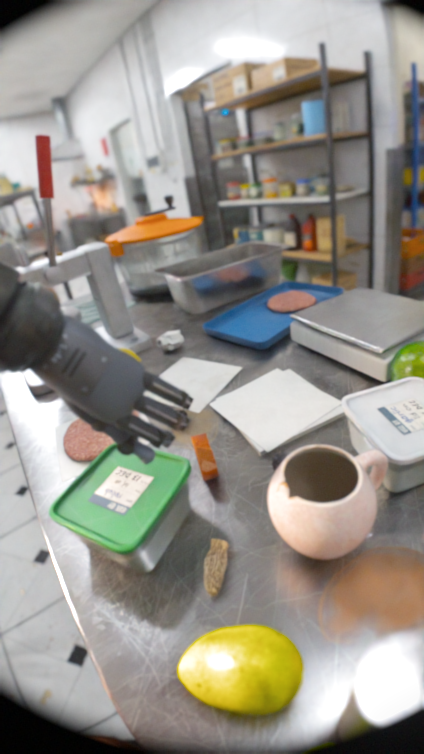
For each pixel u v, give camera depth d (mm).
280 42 2263
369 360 485
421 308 543
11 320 201
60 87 5061
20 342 204
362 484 252
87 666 921
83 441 463
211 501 362
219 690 178
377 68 1868
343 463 304
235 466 399
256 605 264
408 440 314
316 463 319
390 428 331
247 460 404
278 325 706
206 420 480
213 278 813
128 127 7213
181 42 3001
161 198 4549
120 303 706
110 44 3841
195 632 252
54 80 4654
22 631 1026
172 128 3715
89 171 6189
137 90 3912
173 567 303
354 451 389
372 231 2379
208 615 262
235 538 320
